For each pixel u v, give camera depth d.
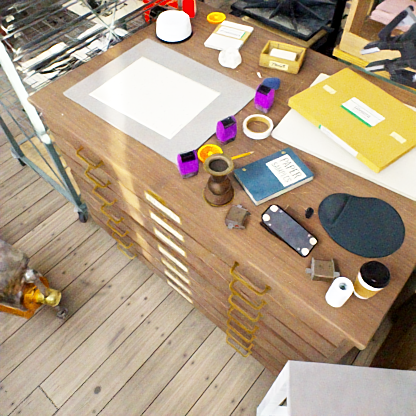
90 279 1.935
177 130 1.248
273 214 0.983
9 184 2.296
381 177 1.121
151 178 1.143
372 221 1.038
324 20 1.745
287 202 1.085
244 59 1.474
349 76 1.351
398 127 1.202
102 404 1.608
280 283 0.945
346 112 1.245
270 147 1.207
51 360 1.713
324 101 1.277
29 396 1.630
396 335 1.448
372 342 1.737
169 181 1.135
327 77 1.391
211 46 1.516
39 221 2.140
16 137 2.524
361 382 0.834
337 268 0.966
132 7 1.871
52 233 2.094
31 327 1.800
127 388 1.643
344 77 1.347
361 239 1.006
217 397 1.617
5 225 2.128
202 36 1.568
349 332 0.874
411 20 0.580
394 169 1.138
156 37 1.569
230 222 1.025
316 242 0.977
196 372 1.675
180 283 1.626
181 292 1.717
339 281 0.865
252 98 1.334
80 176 1.647
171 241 1.338
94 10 1.514
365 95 1.291
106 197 1.581
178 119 1.278
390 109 1.250
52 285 1.919
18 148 2.181
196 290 1.536
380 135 1.183
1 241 1.450
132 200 1.343
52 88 1.391
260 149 1.203
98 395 1.628
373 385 0.830
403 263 0.971
